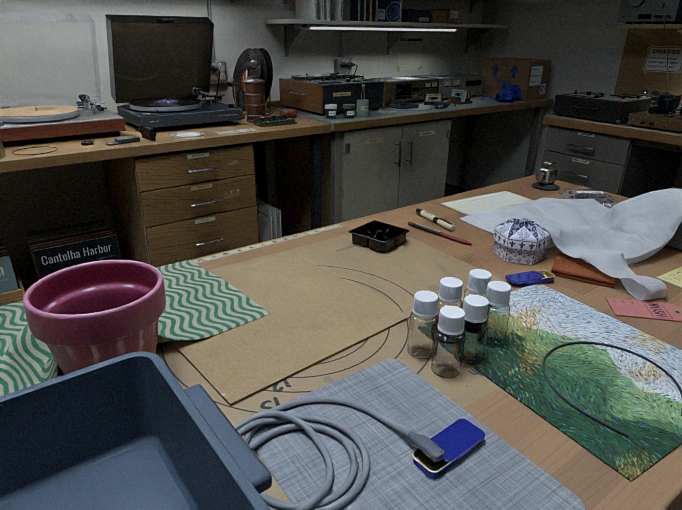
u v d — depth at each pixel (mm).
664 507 451
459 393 589
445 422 543
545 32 3224
